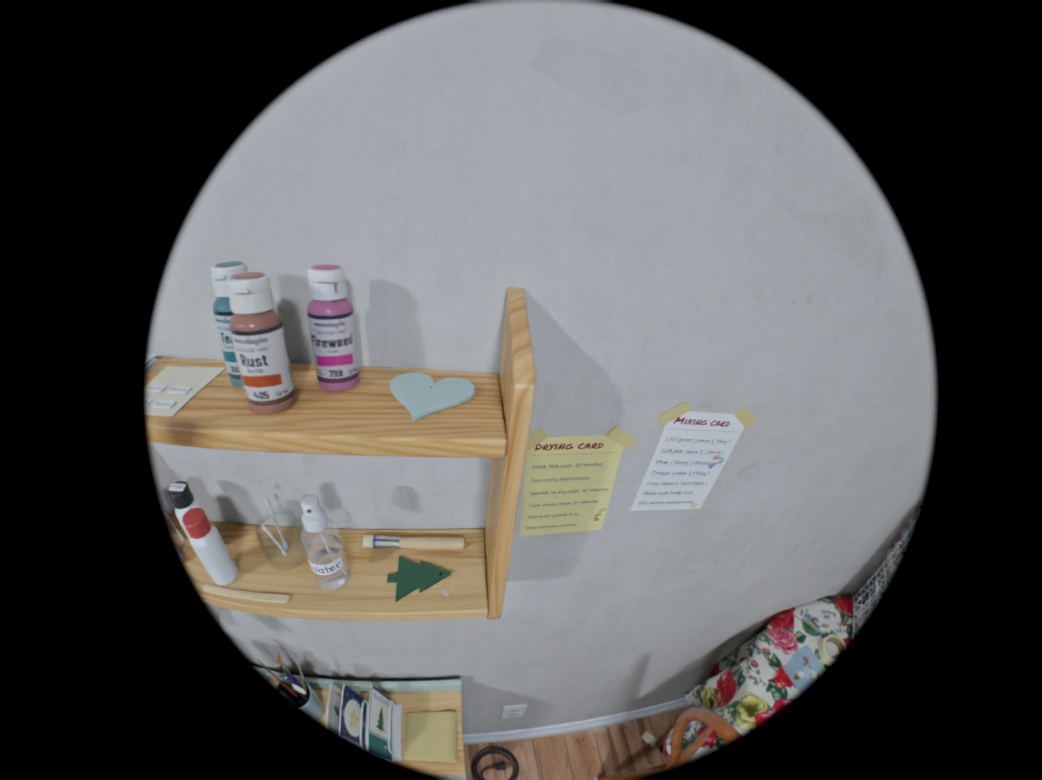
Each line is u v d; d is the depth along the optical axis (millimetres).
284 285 284
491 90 241
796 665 722
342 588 362
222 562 317
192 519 286
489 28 217
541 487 453
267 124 218
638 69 246
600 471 457
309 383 288
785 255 348
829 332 410
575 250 314
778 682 685
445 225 285
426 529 456
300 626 539
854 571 872
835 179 312
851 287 382
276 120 219
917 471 670
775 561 693
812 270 362
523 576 548
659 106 263
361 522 435
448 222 285
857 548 782
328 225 268
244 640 554
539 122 258
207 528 299
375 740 515
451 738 598
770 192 312
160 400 224
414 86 230
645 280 339
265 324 215
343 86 219
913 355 466
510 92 244
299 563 376
